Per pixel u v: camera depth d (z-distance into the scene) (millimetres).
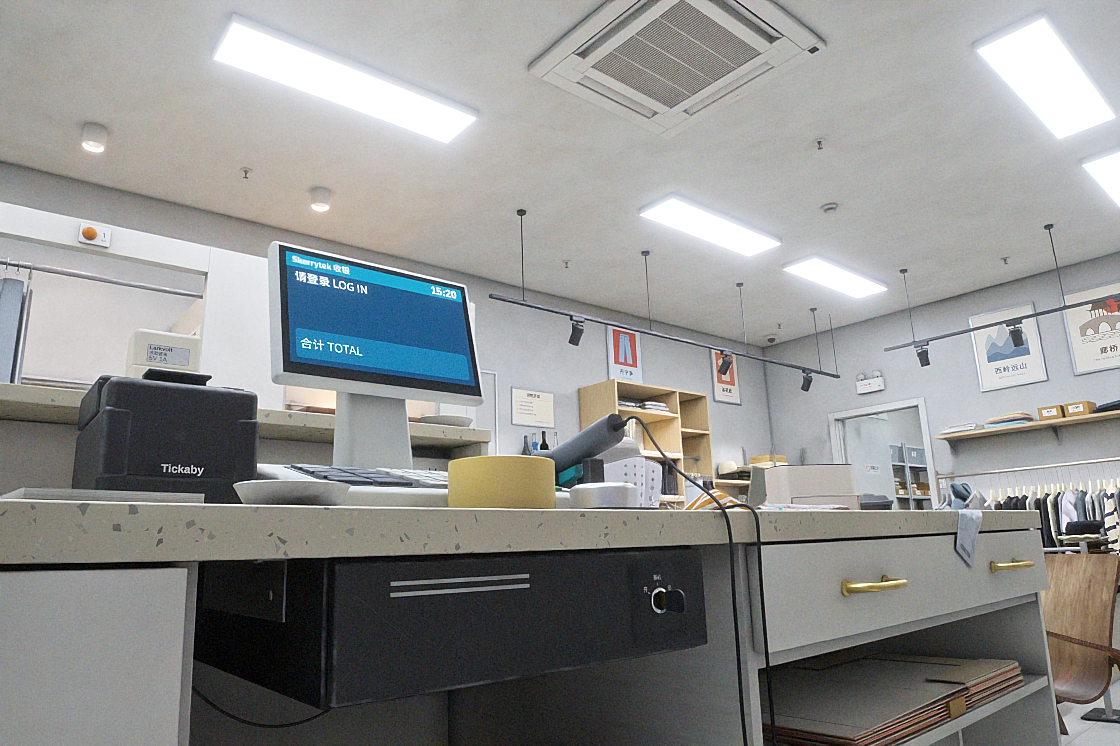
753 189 4523
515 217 4810
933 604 1082
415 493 717
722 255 5560
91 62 3112
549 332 6210
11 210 2699
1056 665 2781
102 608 417
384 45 3112
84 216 4075
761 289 6341
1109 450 5580
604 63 3238
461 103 3550
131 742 412
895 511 1053
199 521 458
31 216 2740
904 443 9131
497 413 5676
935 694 1126
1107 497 5105
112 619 419
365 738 1150
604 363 6564
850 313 7098
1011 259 5792
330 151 3930
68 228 2817
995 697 1231
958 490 5987
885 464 7839
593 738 976
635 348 6860
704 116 3663
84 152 3814
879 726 986
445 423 1243
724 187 4488
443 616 560
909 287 6397
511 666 590
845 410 7386
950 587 1131
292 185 4277
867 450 7662
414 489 723
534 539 625
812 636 864
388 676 522
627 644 674
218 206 4493
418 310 1030
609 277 5946
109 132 3645
